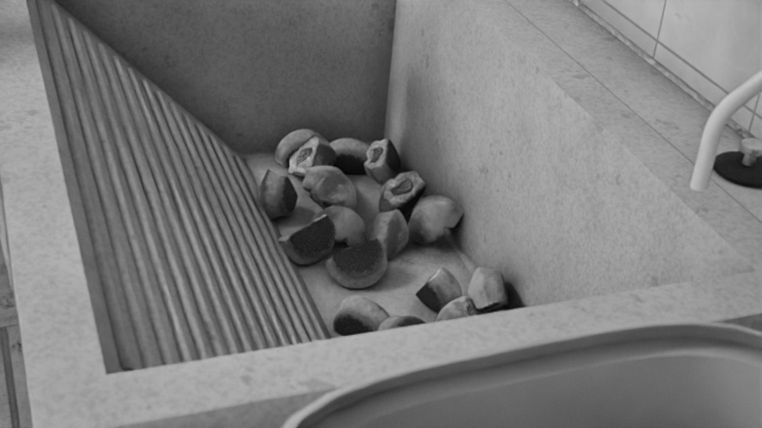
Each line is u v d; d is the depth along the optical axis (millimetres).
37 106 893
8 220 750
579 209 984
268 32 1319
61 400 603
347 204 1252
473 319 691
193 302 856
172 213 968
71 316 666
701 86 992
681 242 843
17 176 798
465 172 1213
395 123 1404
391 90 1406
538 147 1046
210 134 1342
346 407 477
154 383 620
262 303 996
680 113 964
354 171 1371
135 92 1196
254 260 1081
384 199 1268
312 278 1183
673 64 1028
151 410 601
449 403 493
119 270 780
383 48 1382
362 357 652
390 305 1151
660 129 935
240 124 1370
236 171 1289
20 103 895
